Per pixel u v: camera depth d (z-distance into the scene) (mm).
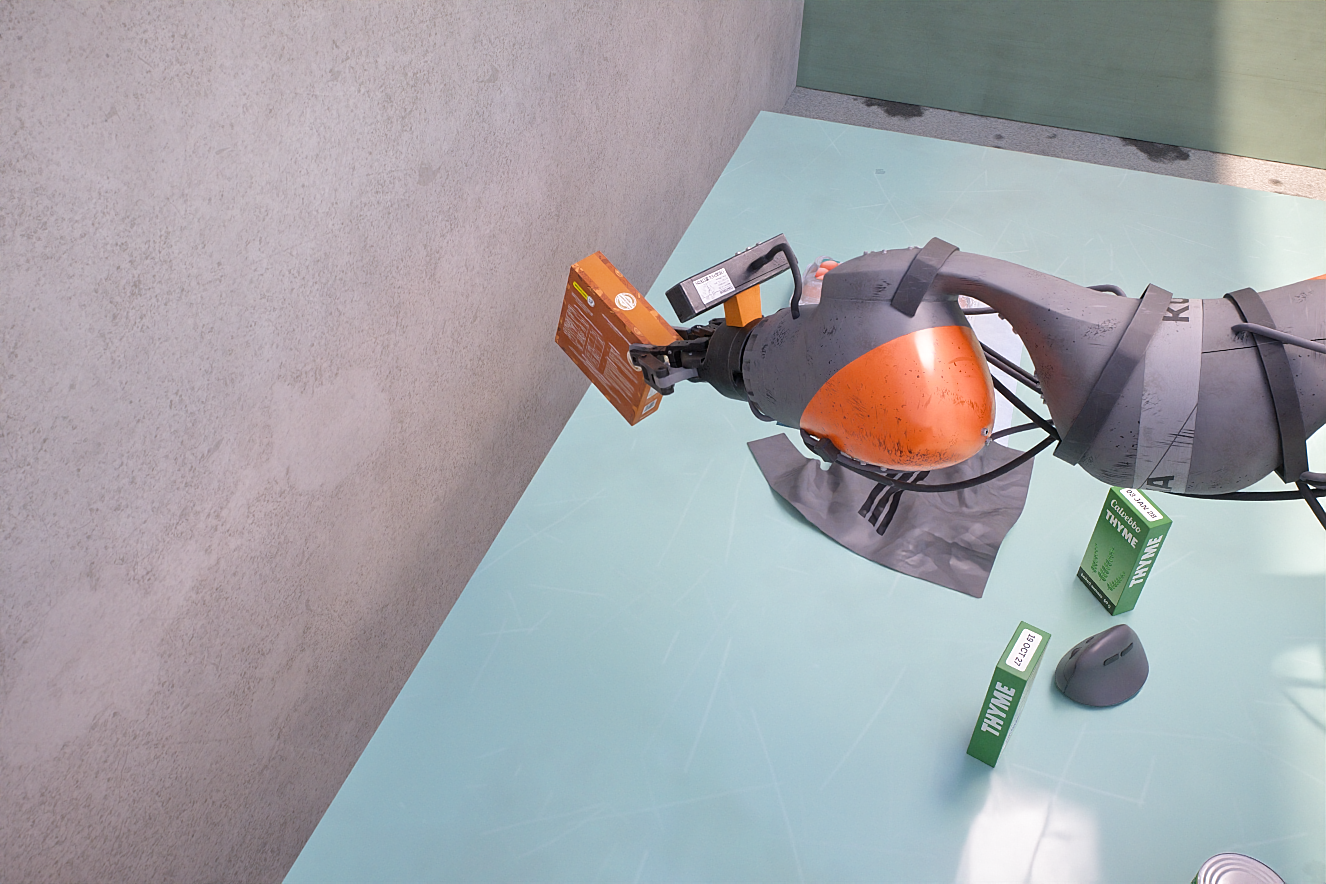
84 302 1100
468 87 1755
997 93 4006
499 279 2037
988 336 1661
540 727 1145
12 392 1041
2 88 957
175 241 1204
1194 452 740
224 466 1378
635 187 2668
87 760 1260
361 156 1511
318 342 1515
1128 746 1138
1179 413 733
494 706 1163
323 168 1433
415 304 1753
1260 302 738
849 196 1967
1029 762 1122
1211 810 1085
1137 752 1133
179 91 1158
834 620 1255
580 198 2335
